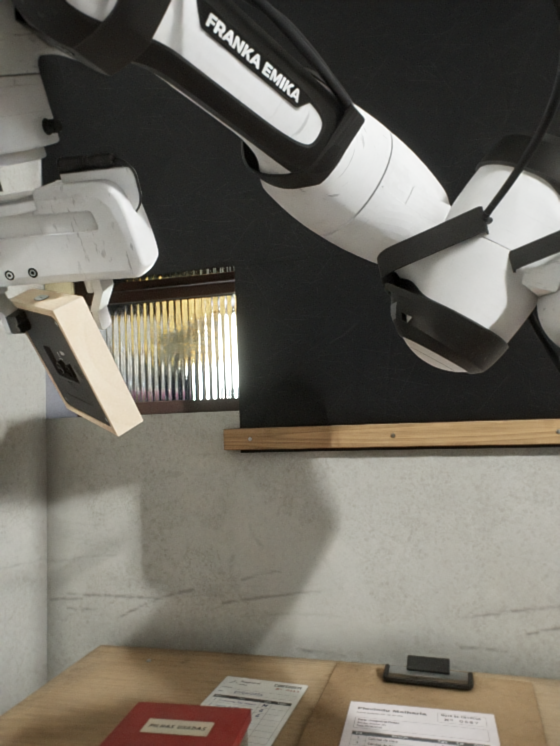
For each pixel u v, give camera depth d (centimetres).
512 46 78.3
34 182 95.0
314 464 82.7
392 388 80.3
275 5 87.2
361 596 80.1
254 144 43.5
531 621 74.6
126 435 90.5
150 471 89.2
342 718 63.7
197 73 38.3
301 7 86.2
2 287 51.9
